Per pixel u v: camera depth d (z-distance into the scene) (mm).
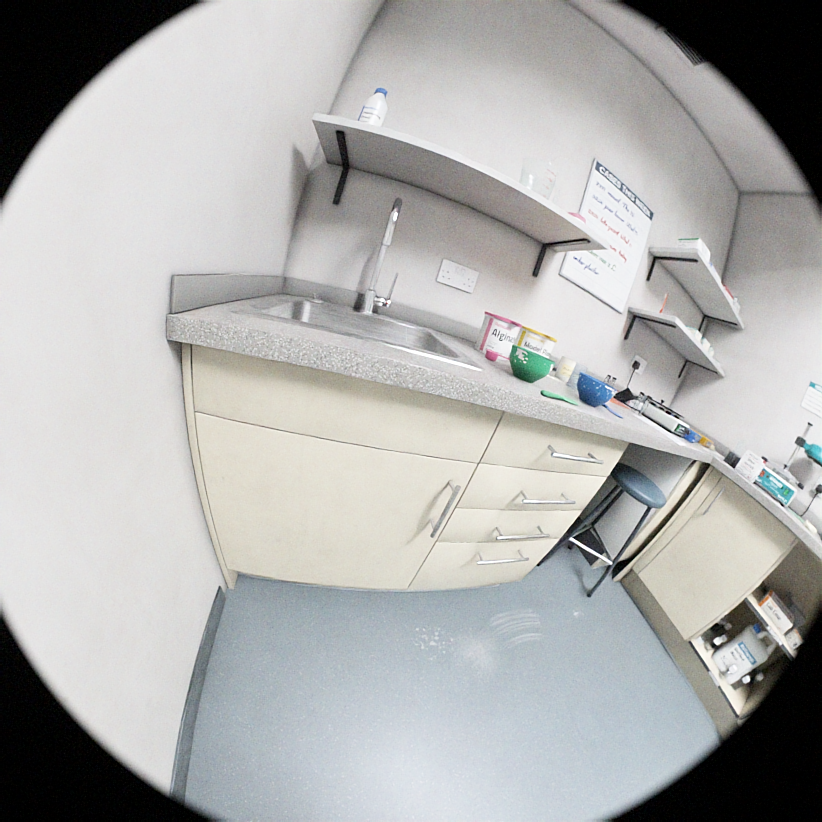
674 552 861
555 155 697
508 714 517
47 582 97
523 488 623
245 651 530
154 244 222
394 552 664
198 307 364
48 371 120
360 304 880
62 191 73
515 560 722
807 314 479
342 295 856
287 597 742
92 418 188
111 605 187
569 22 345
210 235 337
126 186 140
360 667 604
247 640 562
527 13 346
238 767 235
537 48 449
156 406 317
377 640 702
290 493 521
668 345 1175
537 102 586
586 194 767
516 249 867
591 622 876
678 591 763
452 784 309
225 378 393
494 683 619
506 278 915
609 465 657
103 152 90
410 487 558
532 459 580
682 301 1054
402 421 481
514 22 381
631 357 1168
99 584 175
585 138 657
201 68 120
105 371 200
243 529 556
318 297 846
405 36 426
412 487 559
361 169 667
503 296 946
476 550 722
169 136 154
